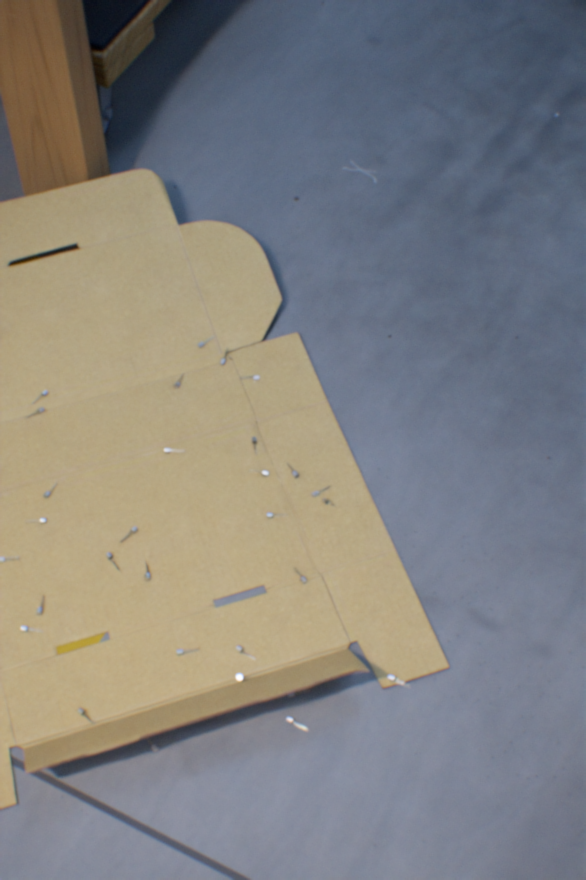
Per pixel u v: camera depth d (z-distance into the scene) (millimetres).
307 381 1434
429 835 1162
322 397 1423
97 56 1519
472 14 1765
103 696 1241
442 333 1470
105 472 1381
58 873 1156
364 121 1660
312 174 1613
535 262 1522
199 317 1474
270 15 1779
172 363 1451
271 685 1204
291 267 1531
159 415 1418
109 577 1312
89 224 1515
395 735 1214
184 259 1502
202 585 1303
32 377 1440
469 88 1686
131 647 1269
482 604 1284
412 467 1374
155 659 1261
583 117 1650
